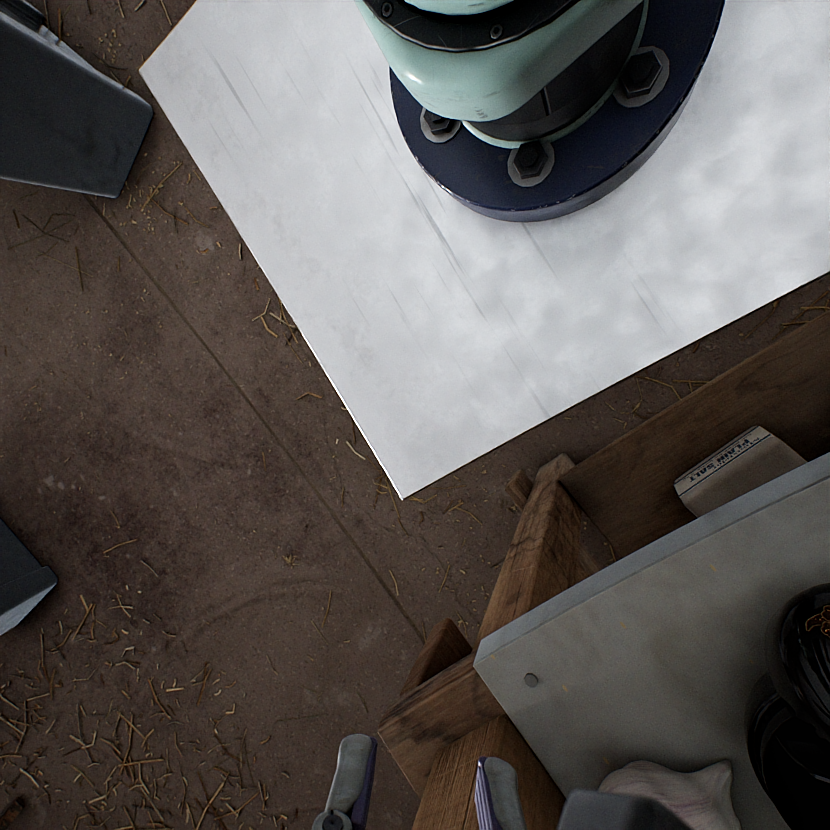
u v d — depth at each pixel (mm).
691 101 350
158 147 1242
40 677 1588
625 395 1015
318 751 1344
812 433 767
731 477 711
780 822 330
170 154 1235
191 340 1293
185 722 1458
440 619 1198
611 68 296
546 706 362
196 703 1440
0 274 1428
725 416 793
